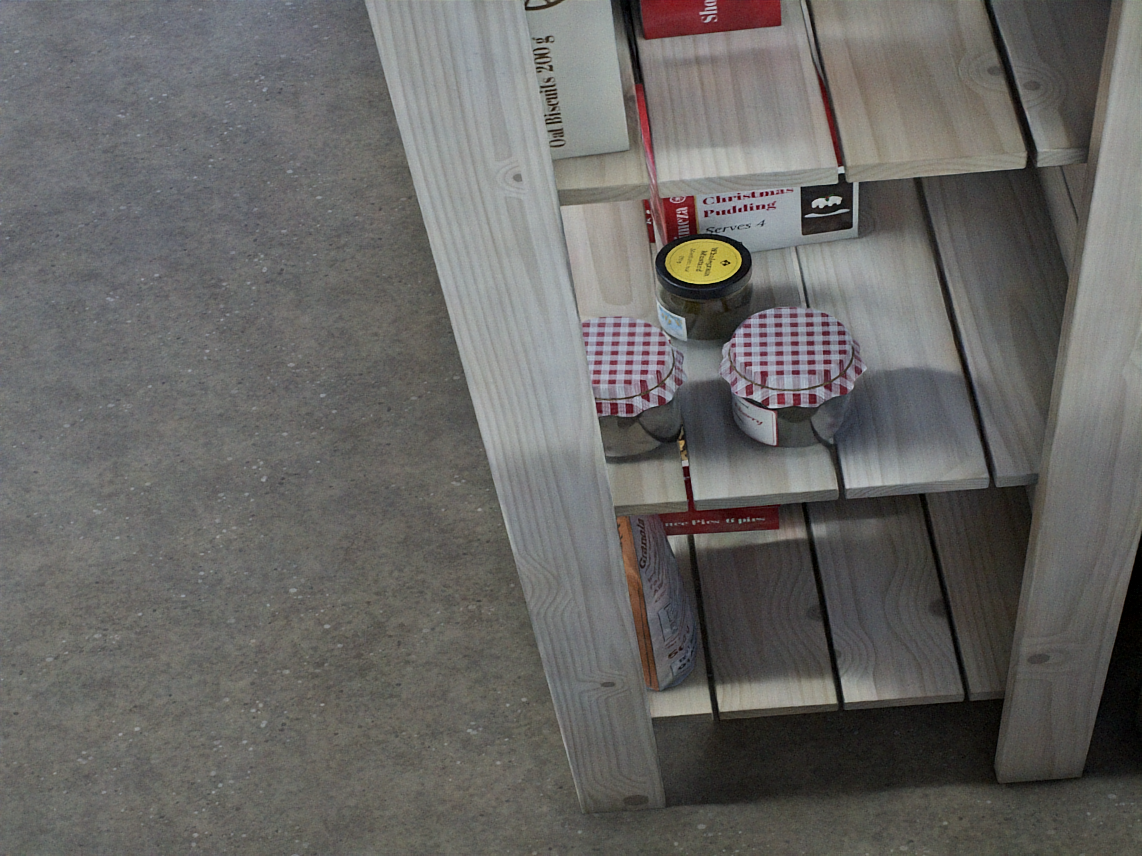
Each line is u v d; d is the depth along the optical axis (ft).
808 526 6.957
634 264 5.440
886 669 6.031
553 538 4.966
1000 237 5.408
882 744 6.460
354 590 6.932
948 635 6.083
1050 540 5.098
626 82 4.151
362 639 6.817
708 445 5.079
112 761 6.613
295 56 8.484
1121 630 6.640
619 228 5.519
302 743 6.604
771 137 4.034
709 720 6.552
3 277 7.875
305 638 6.834
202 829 6.450
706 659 6.683
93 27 8.673
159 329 7.668
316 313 7.661
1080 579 5.275
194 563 7.041
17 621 6.952
